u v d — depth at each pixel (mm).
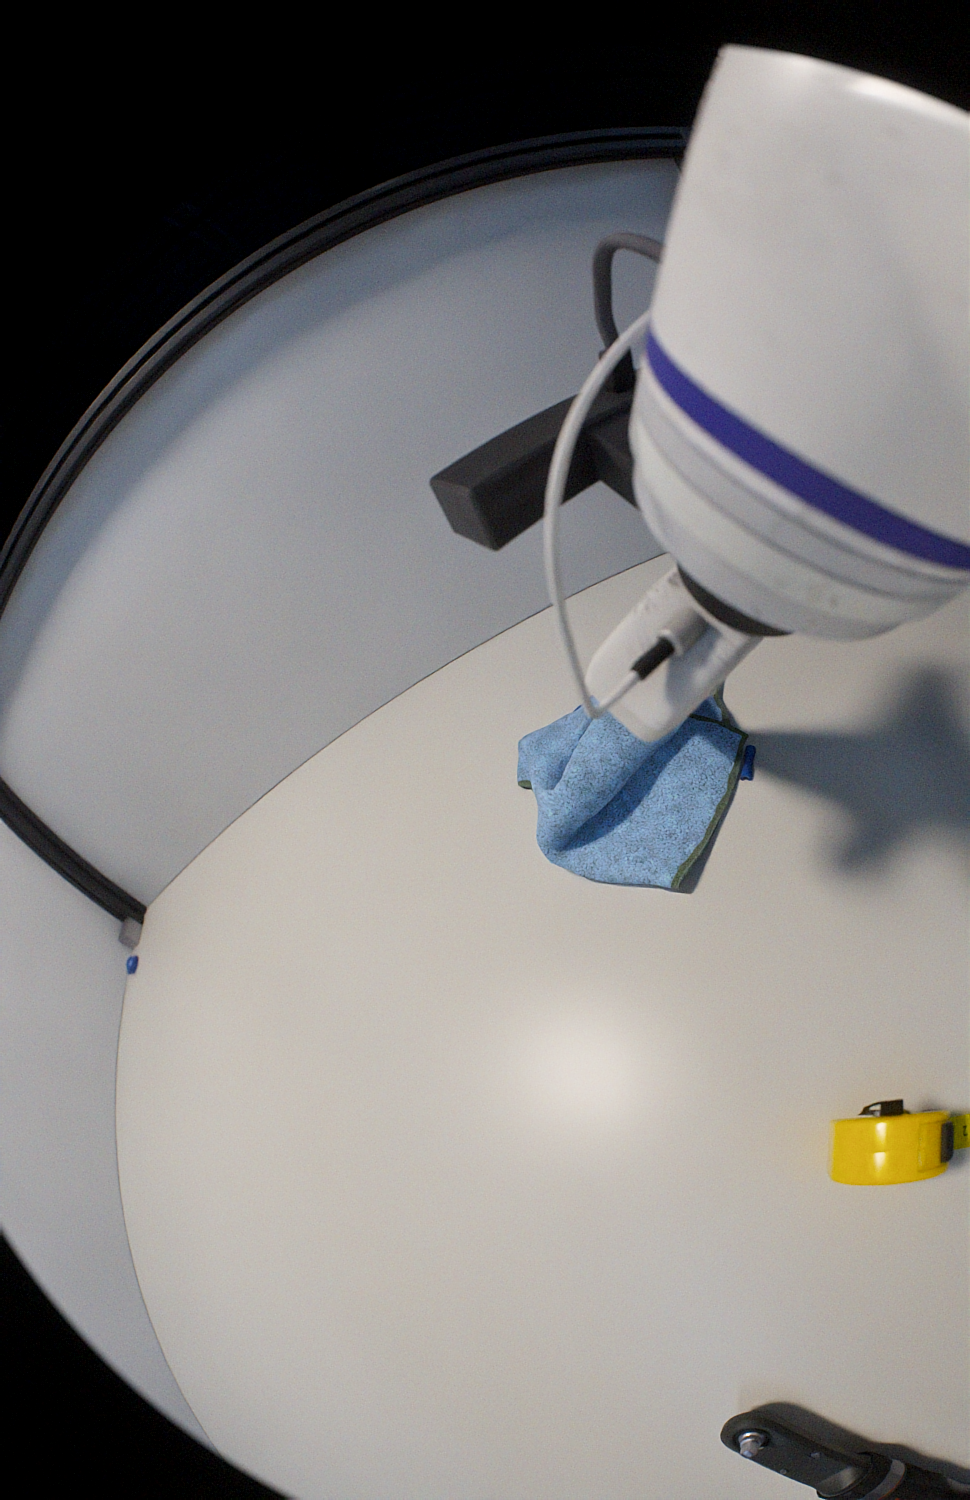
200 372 159
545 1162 198
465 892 316
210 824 505
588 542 493
